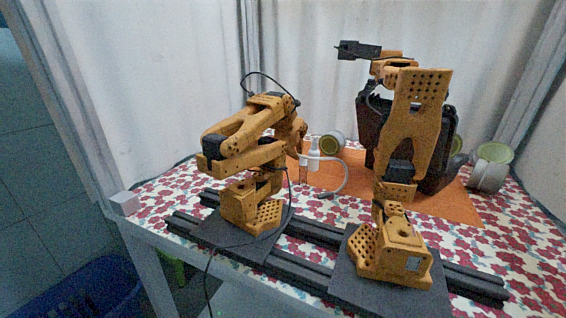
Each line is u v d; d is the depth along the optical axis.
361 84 0.736
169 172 0.607
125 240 0.517
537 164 0.515
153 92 0.542
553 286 0.318
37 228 0.832
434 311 0.253
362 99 0.492
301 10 0.741
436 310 0.254
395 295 0.270
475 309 0.290
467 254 0.367
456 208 0.471
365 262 0.293
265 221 0.360
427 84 0.251
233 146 0.271
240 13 0.798
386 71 0.314
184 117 0.654
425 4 0.602
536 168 0.515
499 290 0.282
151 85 0.534
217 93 0.764
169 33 0.560
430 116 0.260
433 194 0.499
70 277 0.934
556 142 0.472
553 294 0.308
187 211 0.463
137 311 0.948
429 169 0.453
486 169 0.499
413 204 0.483
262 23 0.801
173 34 0.567
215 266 0.364
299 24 0.762
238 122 0.317
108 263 1.031
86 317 1.054
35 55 0.335
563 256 0.364
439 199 0.498
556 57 0.500
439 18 0.604
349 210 0.466
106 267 1.032
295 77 0.842
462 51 0.611
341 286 0.280
